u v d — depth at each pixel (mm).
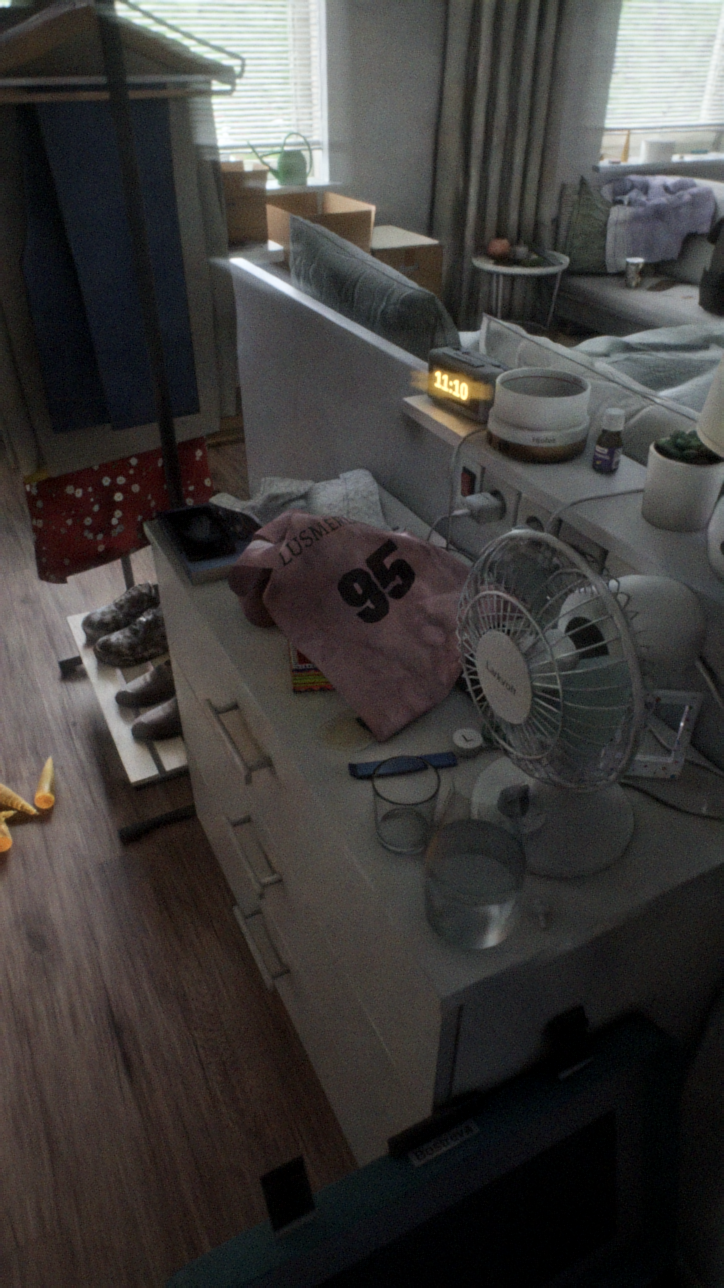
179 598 1269
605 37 3957
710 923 875
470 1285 891
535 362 1166
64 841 1764
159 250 1352
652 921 802
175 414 1506
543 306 4489
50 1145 1283
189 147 1396
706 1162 1022
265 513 1299
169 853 1740
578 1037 826
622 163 4331
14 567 2665
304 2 3468
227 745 1031
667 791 871
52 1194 1229
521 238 4198
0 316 1336
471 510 1111
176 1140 1289
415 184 3917
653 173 4472
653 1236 1017
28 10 1182
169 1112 1323
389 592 1013
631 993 879
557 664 682
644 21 4075
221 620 1120
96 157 1233
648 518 835
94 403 1449
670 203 4023
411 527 1334
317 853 936
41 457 1519
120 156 1099
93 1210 1212
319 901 988
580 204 4030
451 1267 868
